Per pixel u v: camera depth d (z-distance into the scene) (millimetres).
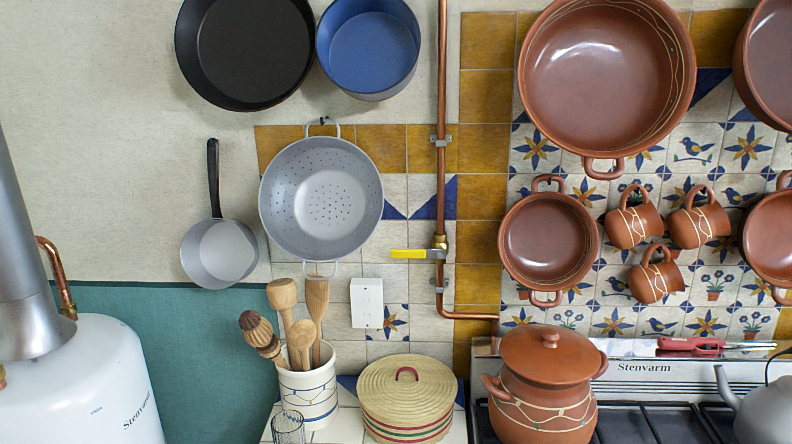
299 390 1132
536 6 998
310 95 1088
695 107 1049
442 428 1128
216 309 1302
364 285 1210
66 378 992
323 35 973
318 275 1188
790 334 1232
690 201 1077
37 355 1000
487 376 1046
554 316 1251
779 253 1120
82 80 1103
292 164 1100
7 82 1114
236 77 1027
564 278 1107
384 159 1129
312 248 1092
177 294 1292
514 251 1156
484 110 1077
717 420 1207
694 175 1102
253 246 1130
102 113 1128
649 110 987
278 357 1113
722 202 1120
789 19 971
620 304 1228
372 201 1099
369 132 1108
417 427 1089
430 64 1050
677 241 1101
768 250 1121
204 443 1476
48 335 1022
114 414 1038
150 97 1109
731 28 990
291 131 1117
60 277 1119
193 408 1429
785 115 973
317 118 1105
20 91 1120
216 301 1293
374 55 1018
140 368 1120
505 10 1004
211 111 1113
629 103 1004
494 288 1232
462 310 1260
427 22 1021
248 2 1016
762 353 1168
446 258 1209
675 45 926
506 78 1050
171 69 1084
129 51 1075
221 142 1138
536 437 997
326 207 1132
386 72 1017
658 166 1099
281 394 1172
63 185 1198
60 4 1047
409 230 1188
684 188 1114
